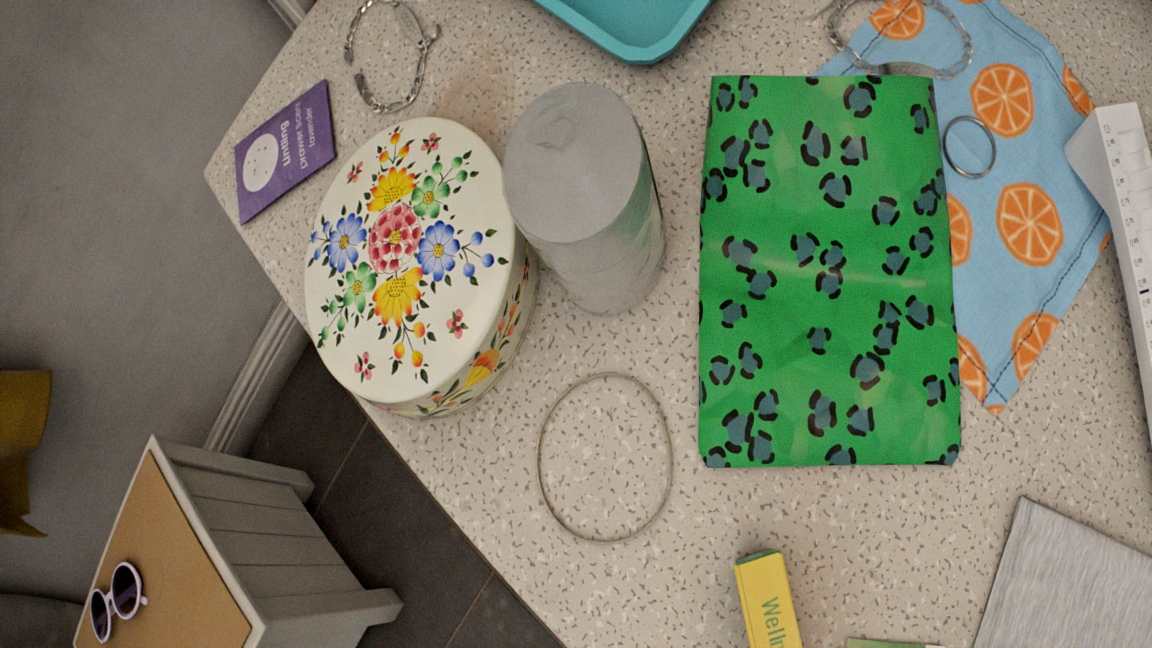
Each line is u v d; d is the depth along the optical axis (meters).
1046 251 0.361
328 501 1.185
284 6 0.520
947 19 0.377
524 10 0.377
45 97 0.477
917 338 0.347
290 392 1.208
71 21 0.466
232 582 0.727
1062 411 0.352
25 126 0.465
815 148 0.329
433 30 0.372
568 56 0.373
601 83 0.371
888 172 0.333
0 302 0.520
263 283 1.039
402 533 1.181
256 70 0.792
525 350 0.354
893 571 0.342
